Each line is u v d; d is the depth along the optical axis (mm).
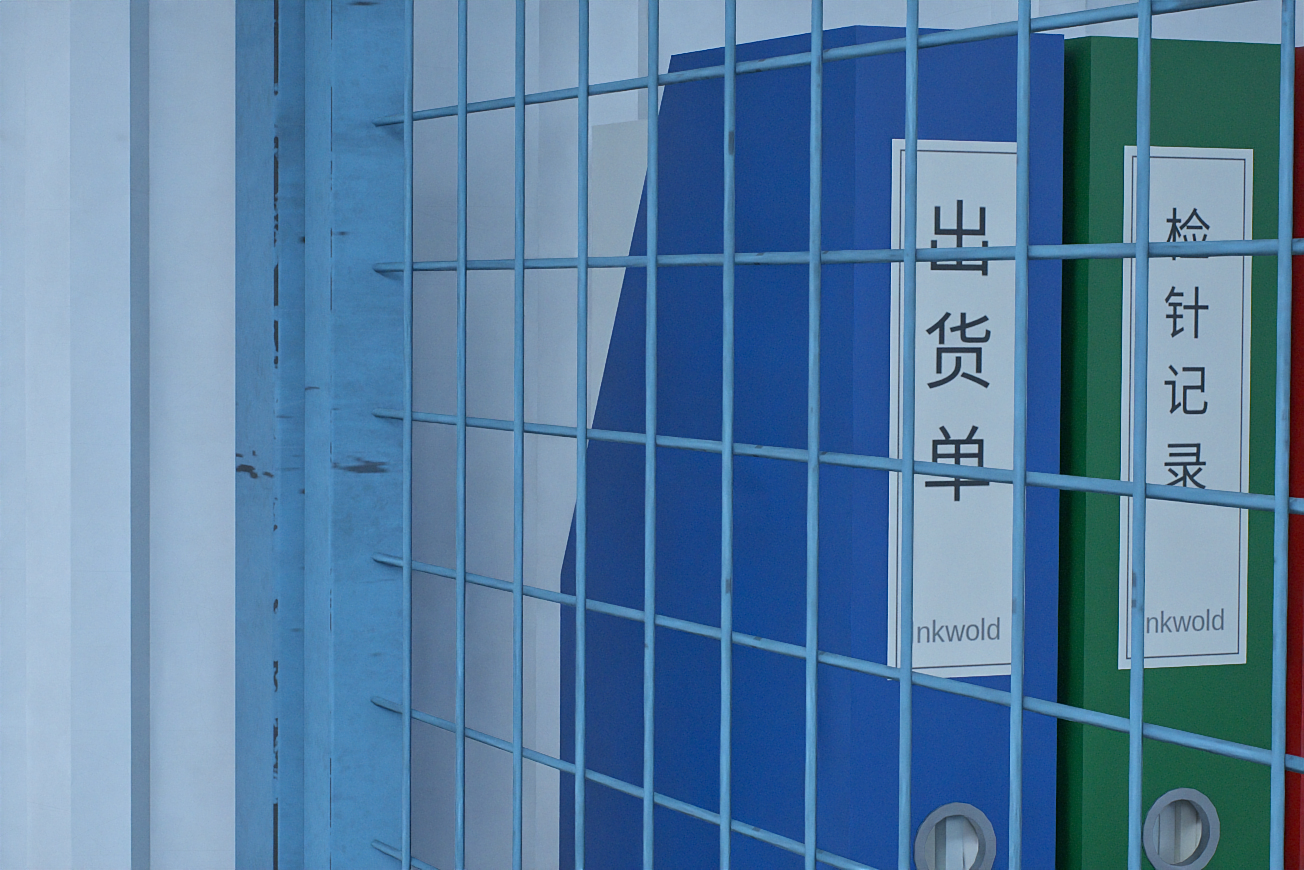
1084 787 1055
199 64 1201
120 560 1178
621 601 1184
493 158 1249
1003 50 1032
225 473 1211
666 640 1148
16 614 1181
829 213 1028
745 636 853
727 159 851
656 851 1158
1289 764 628
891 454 1021
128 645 1180
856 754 1021
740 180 1088
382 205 1121
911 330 762
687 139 1126
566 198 1250
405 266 1081
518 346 990
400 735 1132
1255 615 1079
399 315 1125
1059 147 1041
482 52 1246
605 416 1195
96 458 1173
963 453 1031
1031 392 1041
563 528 1256
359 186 1118
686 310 1129
